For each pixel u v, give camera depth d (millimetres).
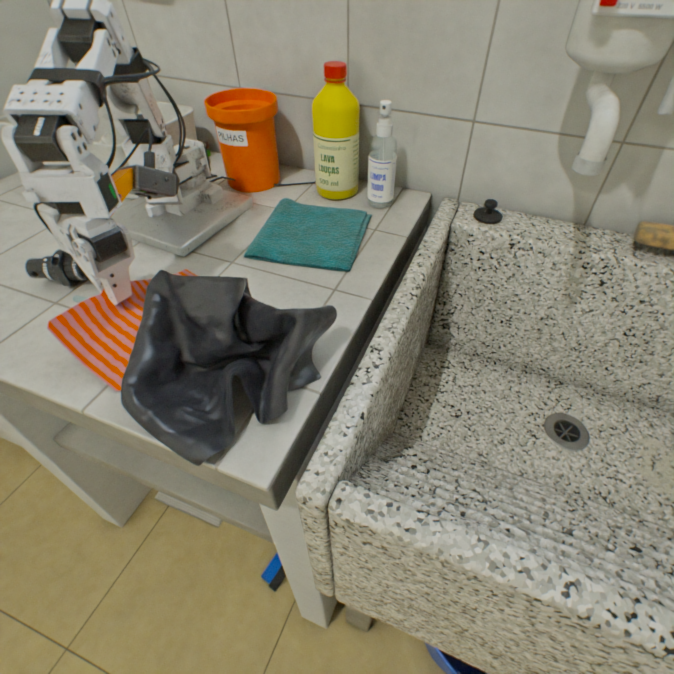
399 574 372
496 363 791
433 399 731
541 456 656
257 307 400
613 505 604
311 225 610
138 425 378
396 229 616
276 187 705
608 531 480
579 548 402
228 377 362
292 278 531
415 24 551
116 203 380
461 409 717
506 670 453
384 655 964
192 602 1033
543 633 333
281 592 1050
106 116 723
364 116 656
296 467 399
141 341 367
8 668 949
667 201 579
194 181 618
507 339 742
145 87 466
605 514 537
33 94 334
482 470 578
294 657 960
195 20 655
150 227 584
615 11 370
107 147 600
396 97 620
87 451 842
